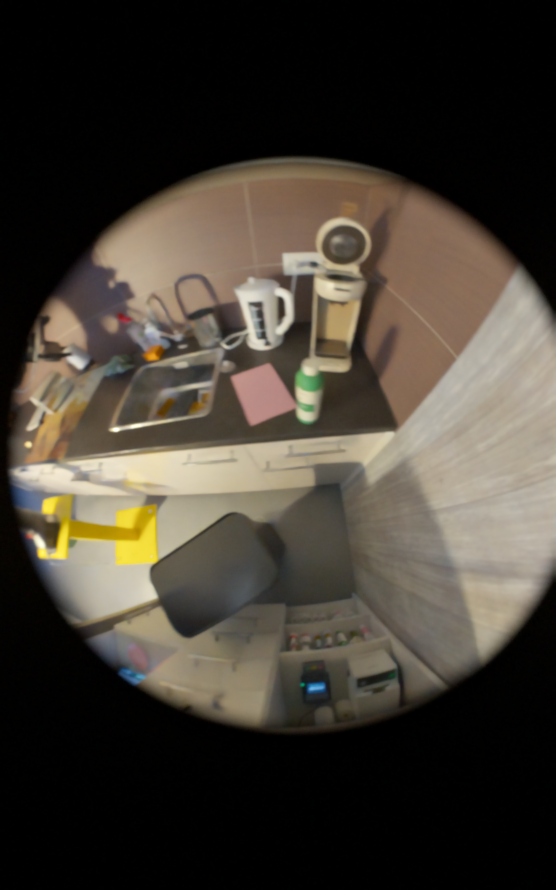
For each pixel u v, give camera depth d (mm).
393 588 531
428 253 237
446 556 311
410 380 417
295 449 628
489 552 208
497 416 202
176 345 730
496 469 210
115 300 490
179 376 766
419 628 354
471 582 232
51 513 539
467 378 249
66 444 499
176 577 494
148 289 505
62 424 552
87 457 481
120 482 834
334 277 417
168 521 1169
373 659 389
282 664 427
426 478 392
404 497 491
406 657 337
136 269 420
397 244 309
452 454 307
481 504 237
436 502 356
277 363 629
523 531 154
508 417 184
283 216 378
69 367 666
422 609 360
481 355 211
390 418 514
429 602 339
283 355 650
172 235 362
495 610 164
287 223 400
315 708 331
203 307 636
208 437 495
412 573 431
